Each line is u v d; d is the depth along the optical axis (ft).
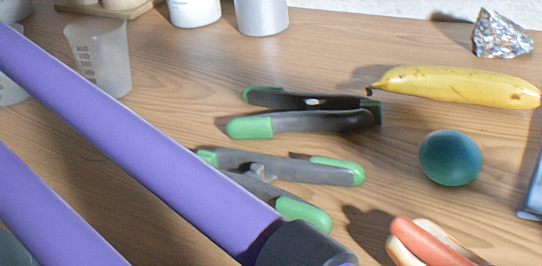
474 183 2.144
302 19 3.491
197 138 2.723
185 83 3.156
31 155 2.889
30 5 4.462
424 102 2.597
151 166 0.740
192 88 3.099
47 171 2.751
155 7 4.095
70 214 0.682
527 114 2.393
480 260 1.747
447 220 2.030
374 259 1.957
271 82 2.989
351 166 2.236
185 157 0.729
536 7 2.868
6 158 0.765
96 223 2.385
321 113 2.541
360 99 2.571
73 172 2.703
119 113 0.810
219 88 3.044
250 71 3.121
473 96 2.458
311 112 2.564
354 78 2.865
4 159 0.763
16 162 0.760
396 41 3.068
